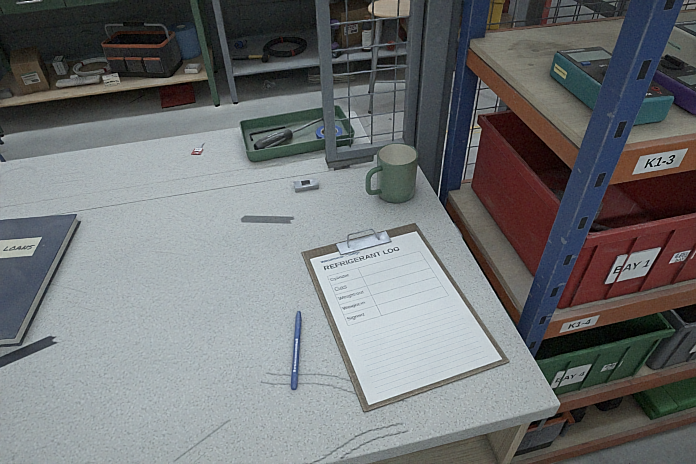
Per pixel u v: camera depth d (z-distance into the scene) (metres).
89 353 0.730
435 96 1.005
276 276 0.838
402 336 0.733
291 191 1.016
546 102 0.701
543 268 0.767
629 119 0.566
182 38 3.222
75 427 0.643
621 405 1.472
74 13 3.222
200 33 2.901
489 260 0.975
